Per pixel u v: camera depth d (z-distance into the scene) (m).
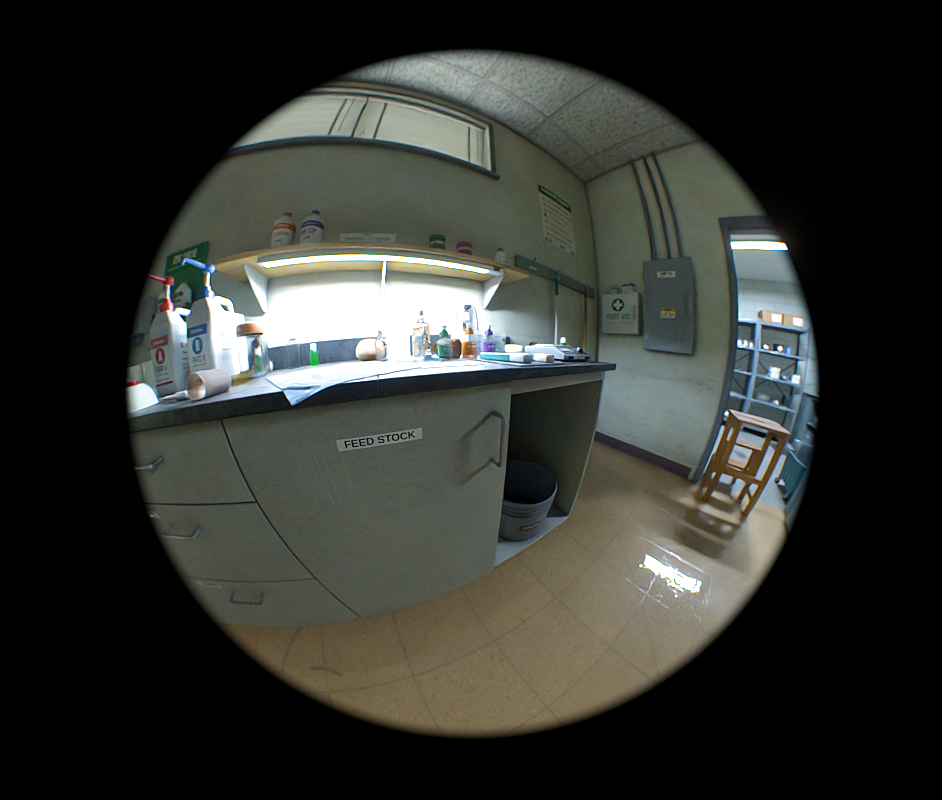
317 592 0.249
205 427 0.127
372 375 0.268
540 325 1.247
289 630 0.211
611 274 1.370
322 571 0.254
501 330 1.101
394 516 0.319
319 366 0.540
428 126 0.538
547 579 0.581
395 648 0.295
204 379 0.132
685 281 0.775
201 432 0.122
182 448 0.098
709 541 0.425
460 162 0.669
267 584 0.179
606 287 1.454
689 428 0.970
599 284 1.508
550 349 0.578
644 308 1.191
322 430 0.233
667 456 1.133
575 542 0.746
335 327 0.689
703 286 0.709
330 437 0.240
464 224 0.833
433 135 0.579
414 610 0.456
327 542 0.256
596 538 0.739
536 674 0.211
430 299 0.865
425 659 0.273
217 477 0.139
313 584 0.243
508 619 0.430
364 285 0.703
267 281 0.472
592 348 1.655
